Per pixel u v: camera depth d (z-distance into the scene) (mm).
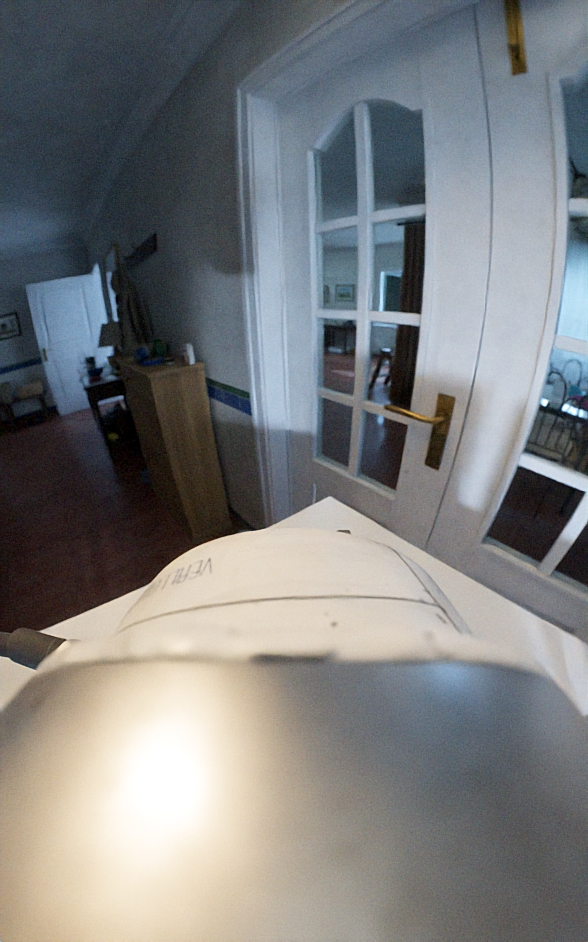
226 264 925
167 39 435
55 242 2847
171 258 1234
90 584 1338
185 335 1390
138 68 564
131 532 1717
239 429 1278
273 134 609
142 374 1186
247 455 1308
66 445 2885
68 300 3236
